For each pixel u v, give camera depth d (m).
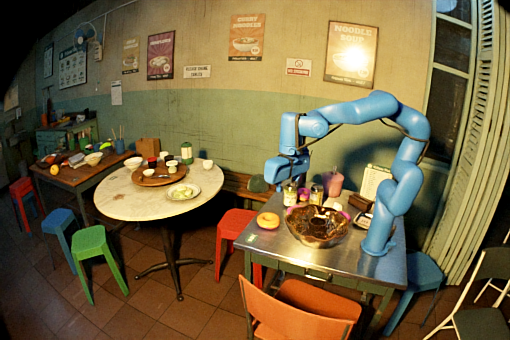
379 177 1.429
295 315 0.763
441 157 1.874
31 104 3.090
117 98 2.522
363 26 1.545
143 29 2.025
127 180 1.557
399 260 1.083
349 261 1.068
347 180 2.185
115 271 1.566
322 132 0.833
